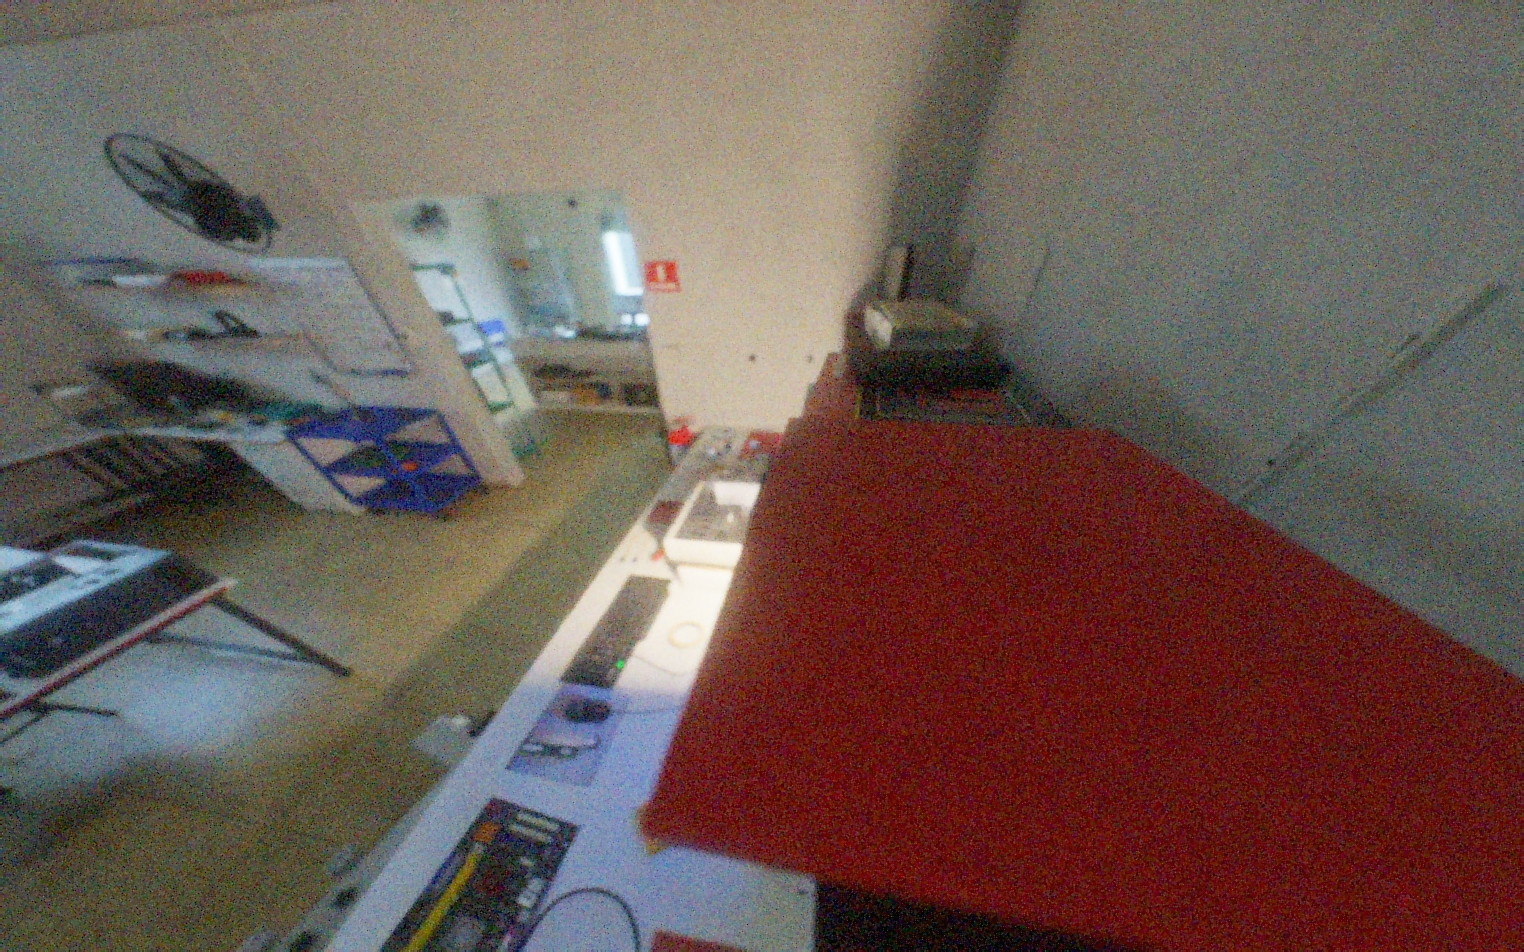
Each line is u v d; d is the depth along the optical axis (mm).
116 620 1193
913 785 119
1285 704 140
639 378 4375
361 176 1847
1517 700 140
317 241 2092
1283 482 374
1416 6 324
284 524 2869
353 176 1852
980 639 166
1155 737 131
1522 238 259
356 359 2575
